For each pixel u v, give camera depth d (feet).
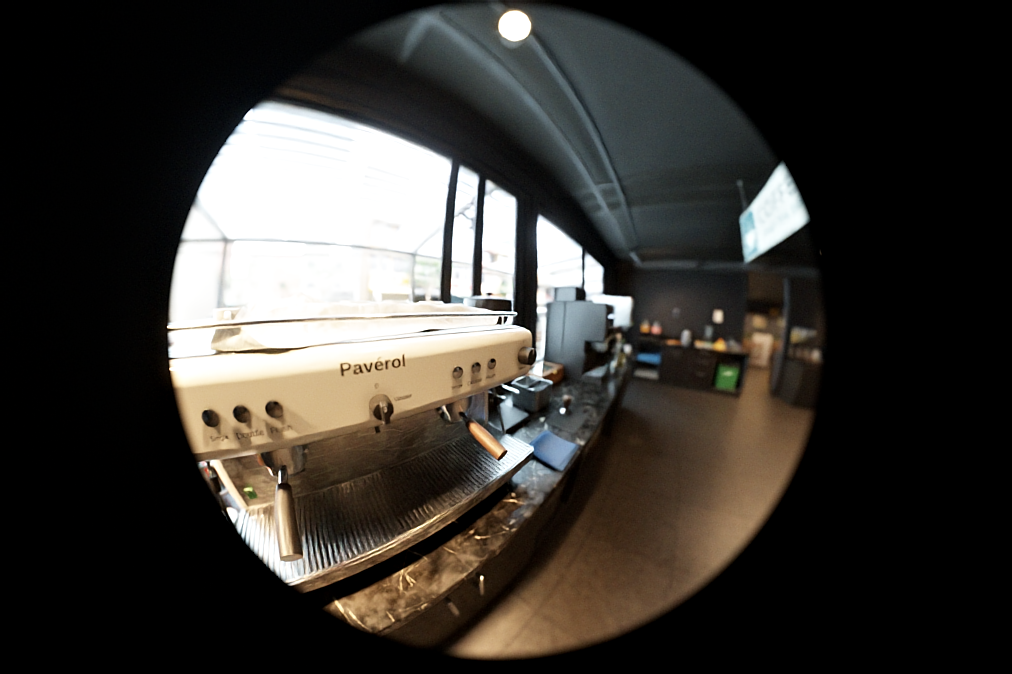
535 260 4.508
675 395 8.466
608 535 2.429
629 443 5.418
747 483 2.008
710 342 8.339
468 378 1.075
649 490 3.302
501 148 3.140
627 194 4.207
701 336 9.311
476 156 2.845
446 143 2.443
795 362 3.773
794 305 4.154
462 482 1.154
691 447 4.336
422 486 1.067
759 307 14.473
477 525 1.057
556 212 5.190
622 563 1.737
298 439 0.453
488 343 1.175
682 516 2.218
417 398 0.847
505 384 3.977
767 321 13.554
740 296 7.105
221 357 0.281
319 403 0.525
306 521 0.560
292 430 0.437
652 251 7.876
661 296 11.241
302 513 0.552
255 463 0.489
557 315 4.568
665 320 11.159
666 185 3.371
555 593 1.467
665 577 1.144
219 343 0.282
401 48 0.819
